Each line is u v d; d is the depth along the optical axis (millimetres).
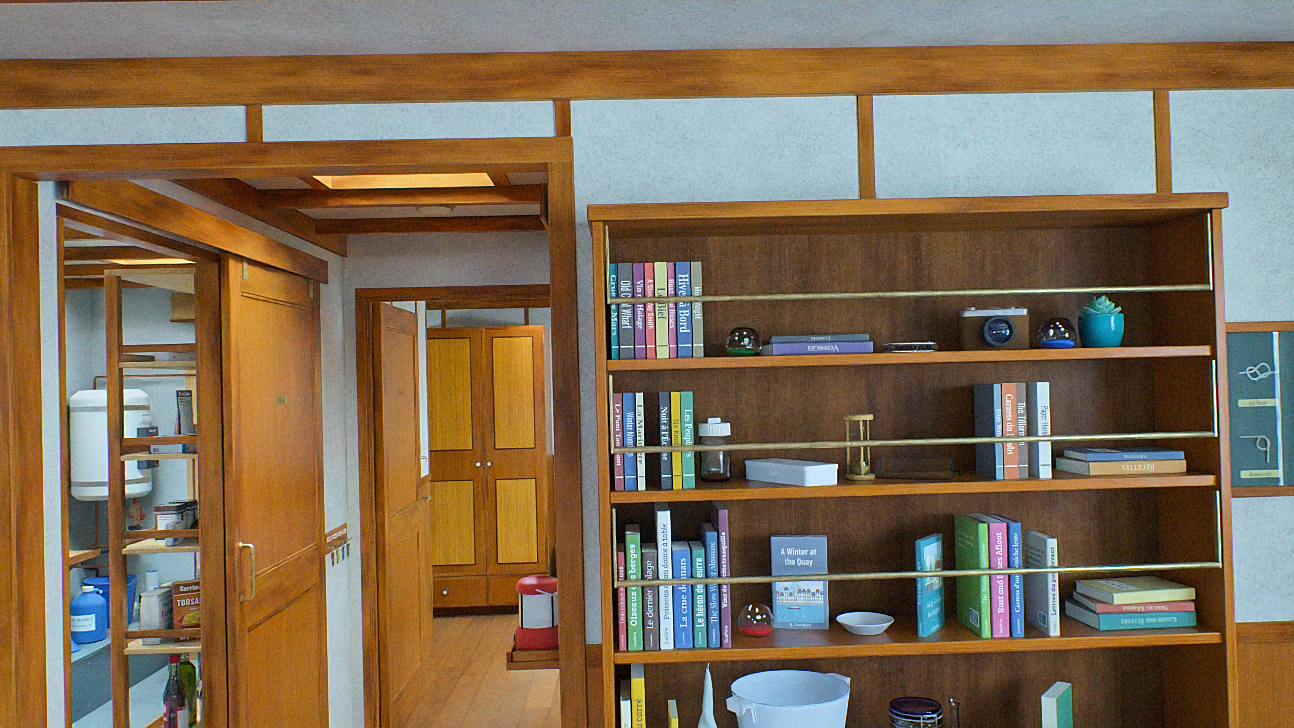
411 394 5173
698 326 1889
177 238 2812
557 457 2056
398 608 4767
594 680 2065
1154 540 2097
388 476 4604
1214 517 1878
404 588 4903
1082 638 1872
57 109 2047
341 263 4442
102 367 6171
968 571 1853
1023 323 1965
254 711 3206
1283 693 2111
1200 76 2104
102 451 5718
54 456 2183
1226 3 1888
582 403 2072
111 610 3162
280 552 3480
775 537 1998
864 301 2084
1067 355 1879
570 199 2065
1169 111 2116
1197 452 1947
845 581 2075
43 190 2166
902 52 2085
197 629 3179
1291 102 2130
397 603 4749
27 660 2061
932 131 2104
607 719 1829
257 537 3269
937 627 1953
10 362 2028
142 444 3182
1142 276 2104
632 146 2084
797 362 1862
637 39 2004
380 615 4513
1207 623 1927
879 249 2087
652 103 2086
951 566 2082
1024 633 1908
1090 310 1955
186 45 1972
